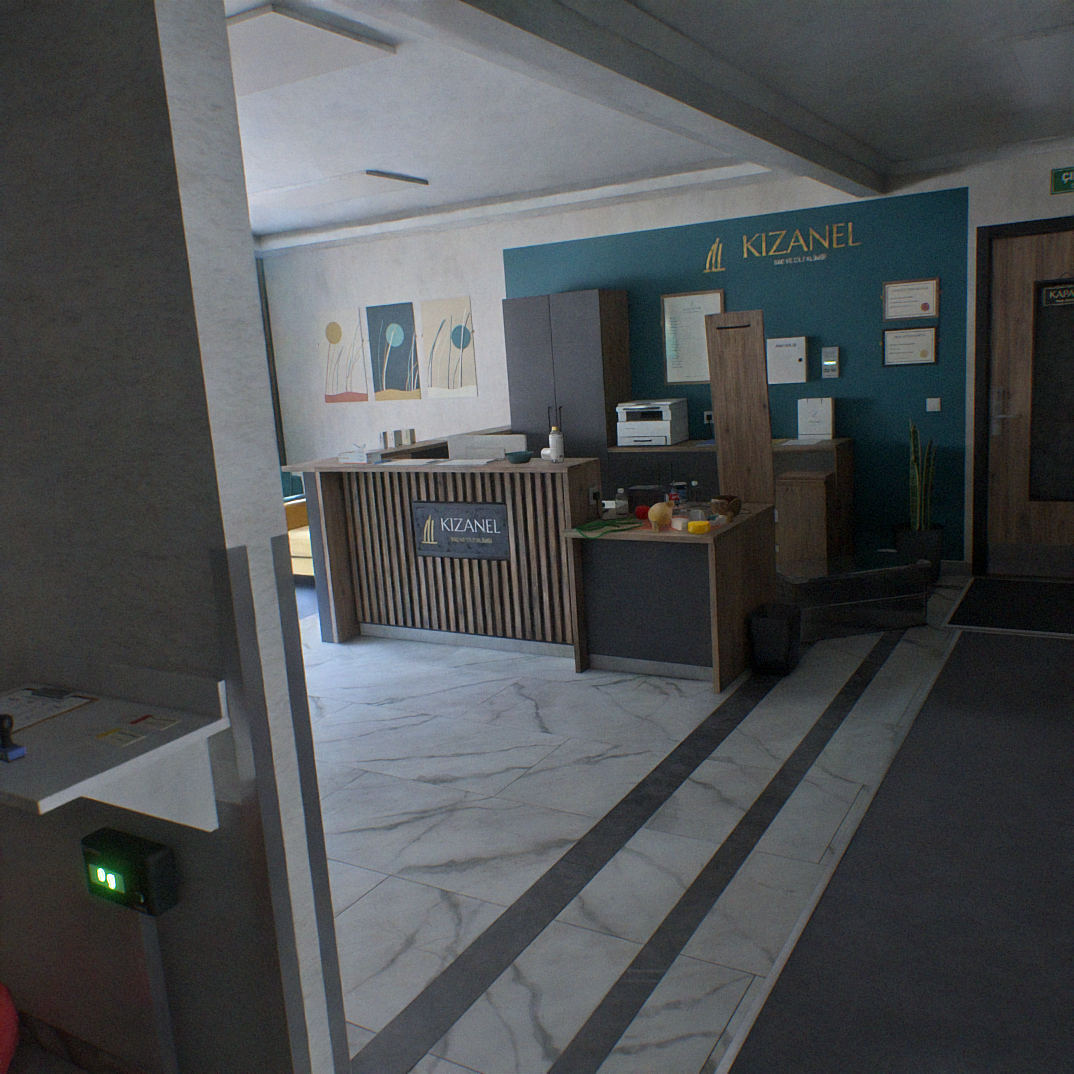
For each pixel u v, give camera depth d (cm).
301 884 194.4
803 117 451.2
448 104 452.7
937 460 630.7
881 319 631.5
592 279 728.7
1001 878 287.3
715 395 510.6
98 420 186.3
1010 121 507.4
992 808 328.7
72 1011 233.4
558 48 270.3
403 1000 251.8
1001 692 429.9
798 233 647.0
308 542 687.4
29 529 204.7
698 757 385.6
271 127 472.9
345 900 300.6
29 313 190.7
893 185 612.9
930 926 267.0
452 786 374.9
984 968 248.1
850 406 651.8
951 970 248.2
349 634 585.0
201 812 187.7
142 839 199.7
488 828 339.7
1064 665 457.6
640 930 274.7
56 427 193.3
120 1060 225.6
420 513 546.3
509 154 576.1
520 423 730.5
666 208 689.7
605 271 722.2
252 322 178.4
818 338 653.8
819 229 640.2
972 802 334.0
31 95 178.1
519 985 254.5
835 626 522.2
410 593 563.3
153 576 187.0
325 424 890.3
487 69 401.5
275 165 561.6
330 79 400.4
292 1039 193.6
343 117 463.2
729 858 309.3
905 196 610.5
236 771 185.7
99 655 200.7
